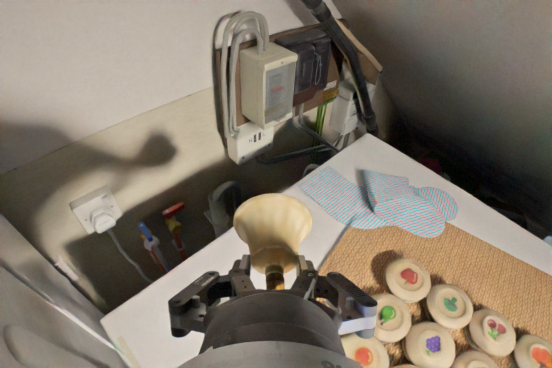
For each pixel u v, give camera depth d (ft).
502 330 1.182
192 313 0.628
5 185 1.543
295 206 1.013
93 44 1.475
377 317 1.230
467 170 5.120
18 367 0.775
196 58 1.957
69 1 1.283
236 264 0.885
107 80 1.644
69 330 1.350
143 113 1.925
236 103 2.307
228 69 2.066
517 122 2.188
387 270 1.383
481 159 3.870
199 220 2.997
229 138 2.415
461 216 1.706
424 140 5.353
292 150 3.364
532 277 1.427
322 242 1.552
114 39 1.534
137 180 2.206
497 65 1.704
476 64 1.866
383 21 2.191
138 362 1.108
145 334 1.187
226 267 1.430
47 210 1.816
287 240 0.945
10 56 1.249
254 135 2.433
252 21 2.061
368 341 1.152
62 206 1.881
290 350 0.309
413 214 1.662
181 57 1.880
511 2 1.190
